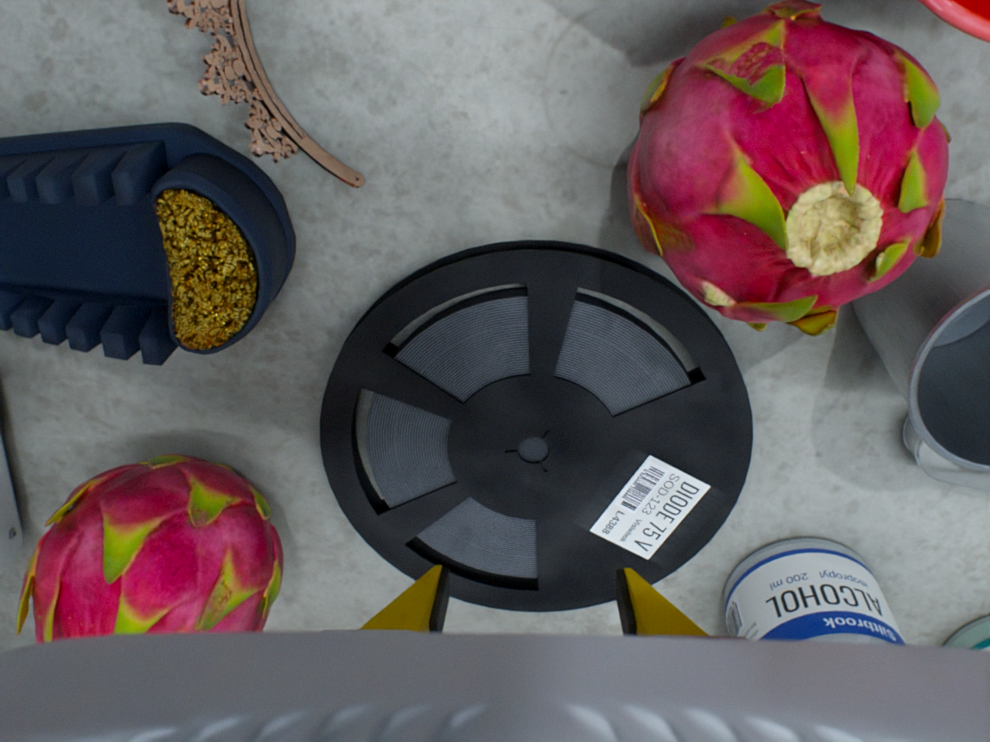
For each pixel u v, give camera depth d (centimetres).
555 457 38.4
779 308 23.7
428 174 34.0
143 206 34.2
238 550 33.8
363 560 43.0
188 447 40.3
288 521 42.0
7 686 6.1
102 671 6.1
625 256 35.2
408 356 36.6
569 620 44.2
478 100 32.6
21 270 35.7
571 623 44.2
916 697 5.7
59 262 35.5
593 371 36.5
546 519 39.9
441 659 6.2
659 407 37.0
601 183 33.9
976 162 32.9
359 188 34.4
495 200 34.3
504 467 38.7
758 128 23.0
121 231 34.7
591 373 36.5
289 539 42.5
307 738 5.4
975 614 42.9
